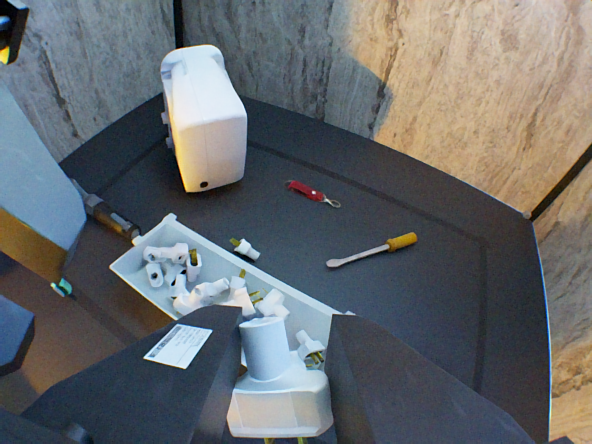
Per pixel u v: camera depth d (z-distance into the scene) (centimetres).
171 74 41.0
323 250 50.3
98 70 53.4
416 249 53.6
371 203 59.7
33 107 41.4
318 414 7.4
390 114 68.0
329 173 63.7
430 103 61.1
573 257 45.5
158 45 67.4
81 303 36.4
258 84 76.9
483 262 54.1
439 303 46.6
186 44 74.2
